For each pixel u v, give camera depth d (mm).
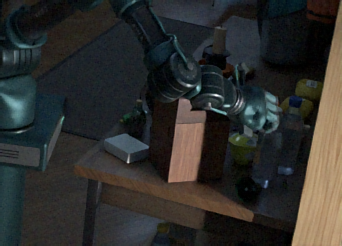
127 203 2481
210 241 3187
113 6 2007
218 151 2405
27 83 2398
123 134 2542
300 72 3243
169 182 2384
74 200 3773
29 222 3578
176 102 2308
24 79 2393
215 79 2004
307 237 2226
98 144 2533
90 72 5033
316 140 2135
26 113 2396
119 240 3542
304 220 2213
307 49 3264
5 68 2314
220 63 2598
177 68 1935
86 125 4421
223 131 2385
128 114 2655
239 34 3535
